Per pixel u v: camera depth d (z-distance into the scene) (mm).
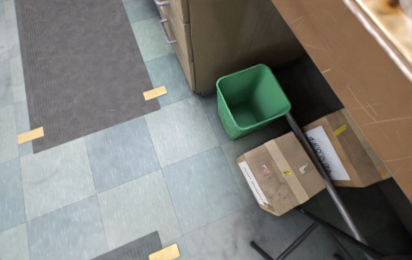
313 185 598
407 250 711
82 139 829
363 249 407
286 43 725
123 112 867
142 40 1001
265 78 673
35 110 866
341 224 736
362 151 583
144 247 701
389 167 81
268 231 725
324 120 624
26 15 1039
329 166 667
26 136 826
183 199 757
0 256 689
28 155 805
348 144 590
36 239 707
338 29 80
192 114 872
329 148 639
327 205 757
